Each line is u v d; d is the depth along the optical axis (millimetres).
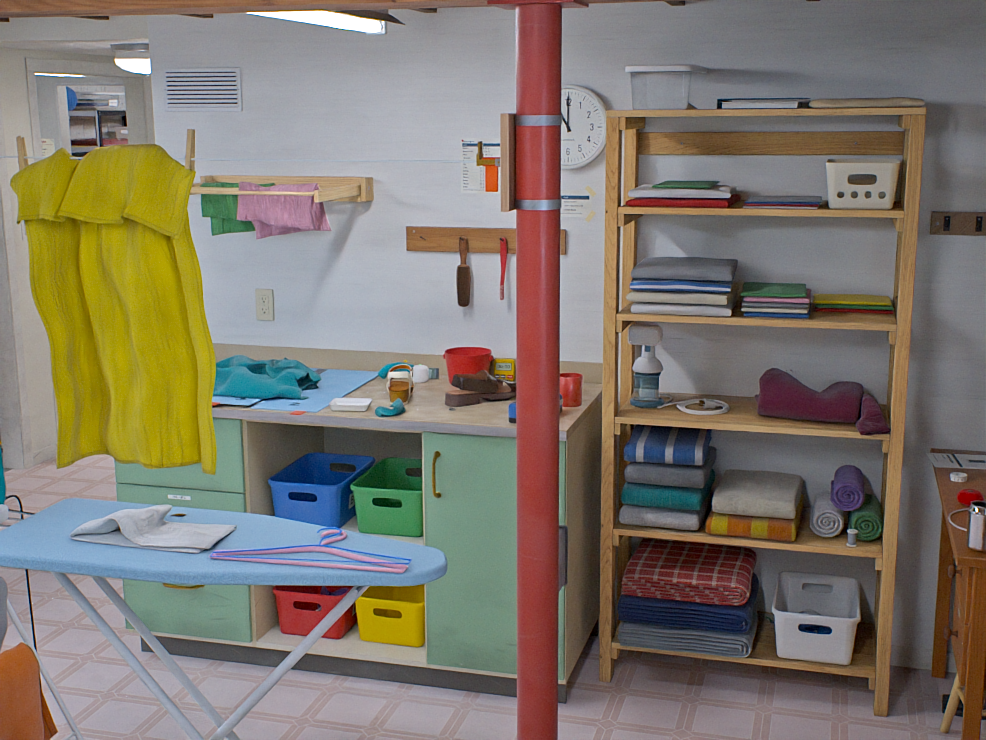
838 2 3726
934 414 3891
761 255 3936
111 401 2385
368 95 4183
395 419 3685
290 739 3622
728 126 3884
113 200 2254
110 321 2351
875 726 3685
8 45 5850
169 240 2293
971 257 3769
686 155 3937
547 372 2090
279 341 4461
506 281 4183
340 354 4384
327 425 3800
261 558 2514
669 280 3675
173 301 2316
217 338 4527
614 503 3865
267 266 4414
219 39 4289
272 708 3809
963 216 3737
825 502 3804
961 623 3118
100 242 2323
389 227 4259
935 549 3975
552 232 2045
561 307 4149
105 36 4404
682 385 4091
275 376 4009
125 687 3958
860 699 3851
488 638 3774
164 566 2510
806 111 3450
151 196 2233
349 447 4453
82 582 4837
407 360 4319
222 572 2480
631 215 3781
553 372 2097
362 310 4349
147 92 7273
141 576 2504
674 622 3829
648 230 4018
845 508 3720
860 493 3701
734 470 4037
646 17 3885
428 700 3852
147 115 7285
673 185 3634
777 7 3775
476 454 3663
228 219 4237
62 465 2412
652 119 3943
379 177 4232
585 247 4086
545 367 2087
